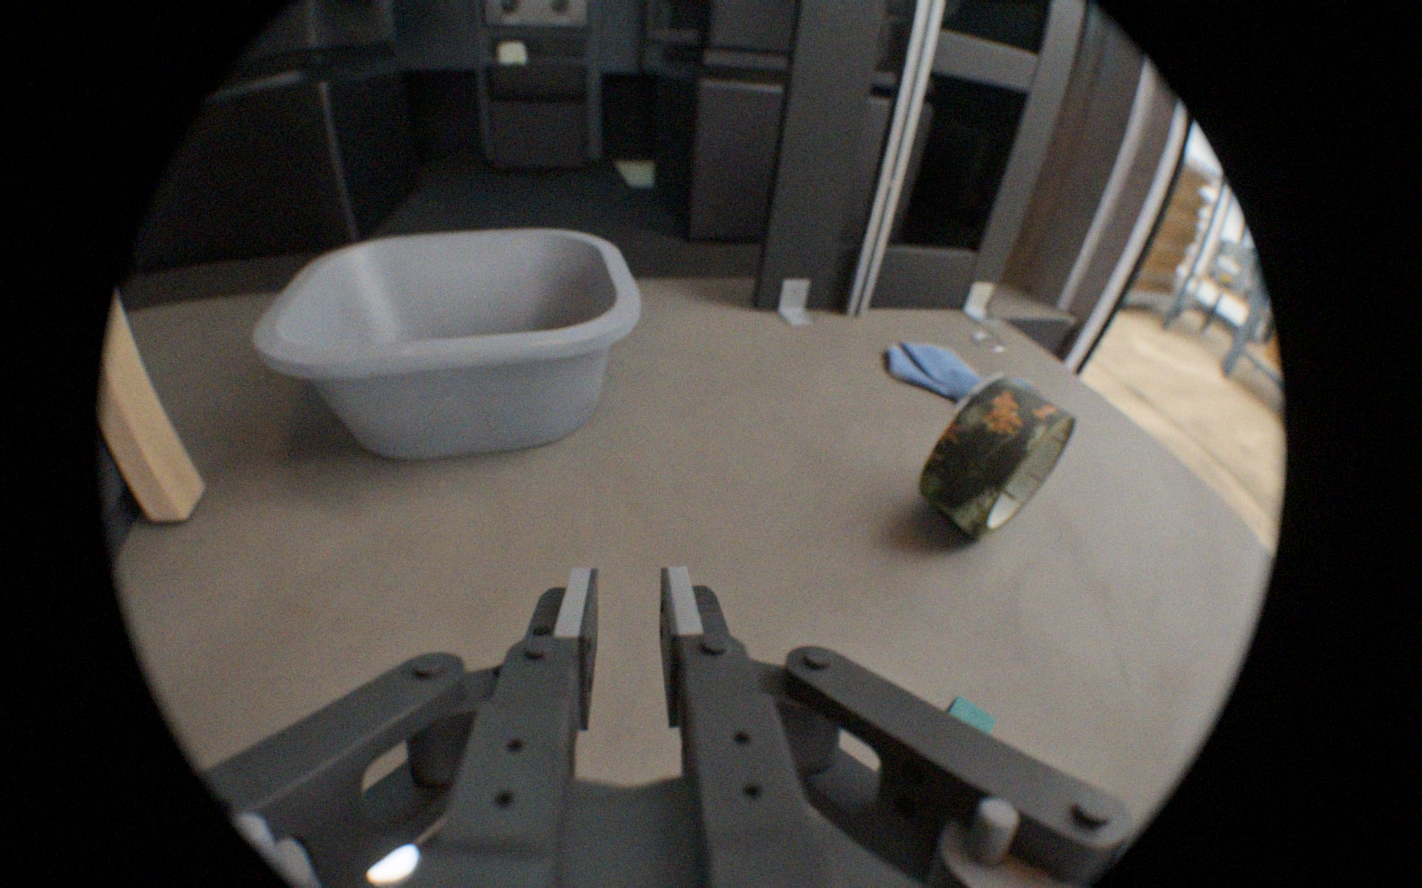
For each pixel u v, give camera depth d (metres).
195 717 0.240
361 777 0.066
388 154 0.941
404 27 1.242
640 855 0.054
